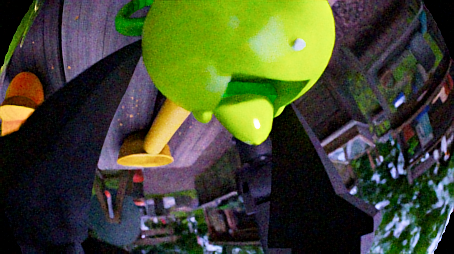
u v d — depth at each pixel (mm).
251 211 231
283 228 76
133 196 2062
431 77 341
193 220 11616
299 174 74
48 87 91
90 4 58
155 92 175
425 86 430
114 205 1055
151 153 204
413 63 1317
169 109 148
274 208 83
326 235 54
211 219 13839
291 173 78
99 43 94
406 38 520
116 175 1663
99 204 983
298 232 67
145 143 197
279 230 77
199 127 270
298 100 1556
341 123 1177
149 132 184
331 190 58
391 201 9769
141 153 199
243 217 11779
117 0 70
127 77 54
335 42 1054
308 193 68
